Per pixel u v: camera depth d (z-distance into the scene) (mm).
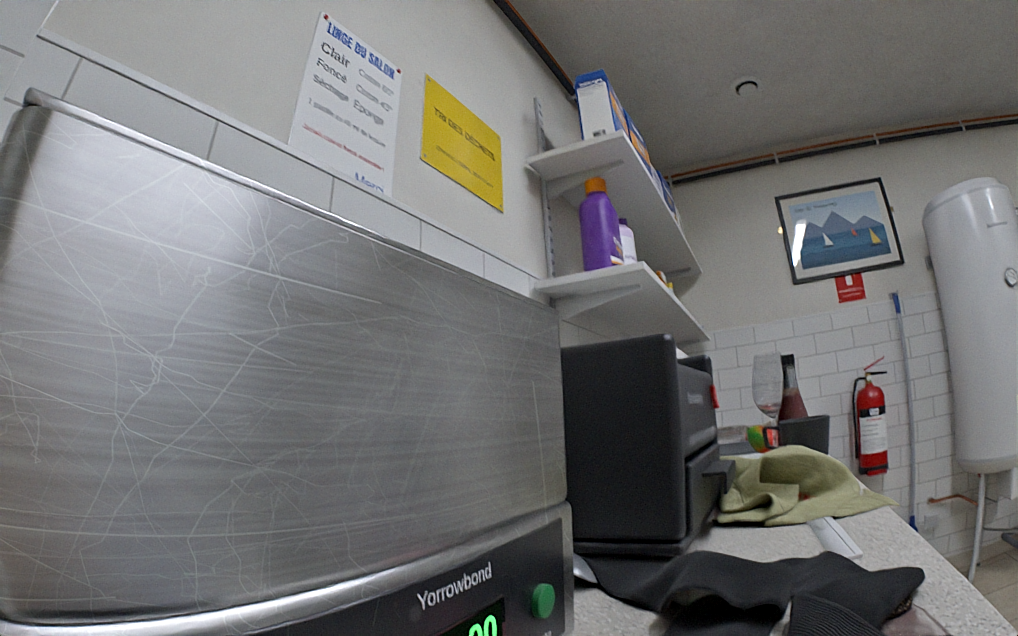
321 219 131
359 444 129
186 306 90
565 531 235
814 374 1890
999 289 1100
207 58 460
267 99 546
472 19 1123
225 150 482
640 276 1062
